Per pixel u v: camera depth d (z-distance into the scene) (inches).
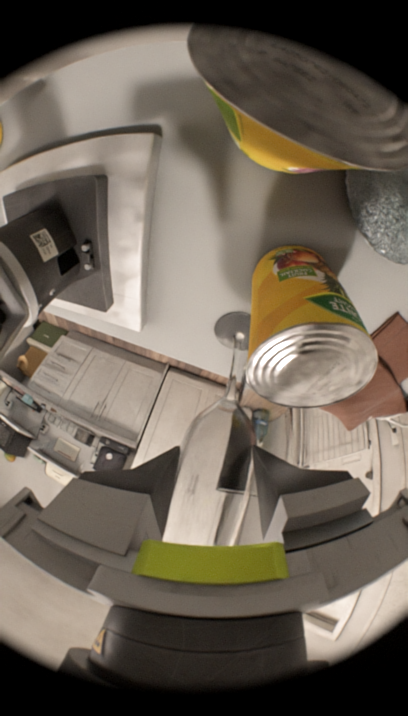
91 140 2.57
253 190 3.83
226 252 5.71
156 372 74.07
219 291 7.04
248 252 5.48
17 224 3.28
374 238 2.89
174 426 63.93
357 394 7.40
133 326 8.97
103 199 4.14
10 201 3.61
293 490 2.22
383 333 5.34
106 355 73.21
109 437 58.68
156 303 8.37
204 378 80.18
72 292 7.24
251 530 57.48
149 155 3.11
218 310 7.77
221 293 7.08
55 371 64.02
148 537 2.06
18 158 2.72
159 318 9.07
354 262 4.22
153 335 10.20
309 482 2.28
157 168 3.82
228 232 5.14
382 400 7.30
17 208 3.94
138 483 2.73
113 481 2.73
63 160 3.02
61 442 69.28
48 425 71.65
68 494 2.16
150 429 61.24
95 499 2.17
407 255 2.46
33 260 3.83
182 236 5.64
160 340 10.38
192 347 10.11
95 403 61.81
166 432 62.16
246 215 4.52
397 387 6.19
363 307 5.21
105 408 61.78
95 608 17.80
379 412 8.51
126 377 70.41
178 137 2.90
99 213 4.36
